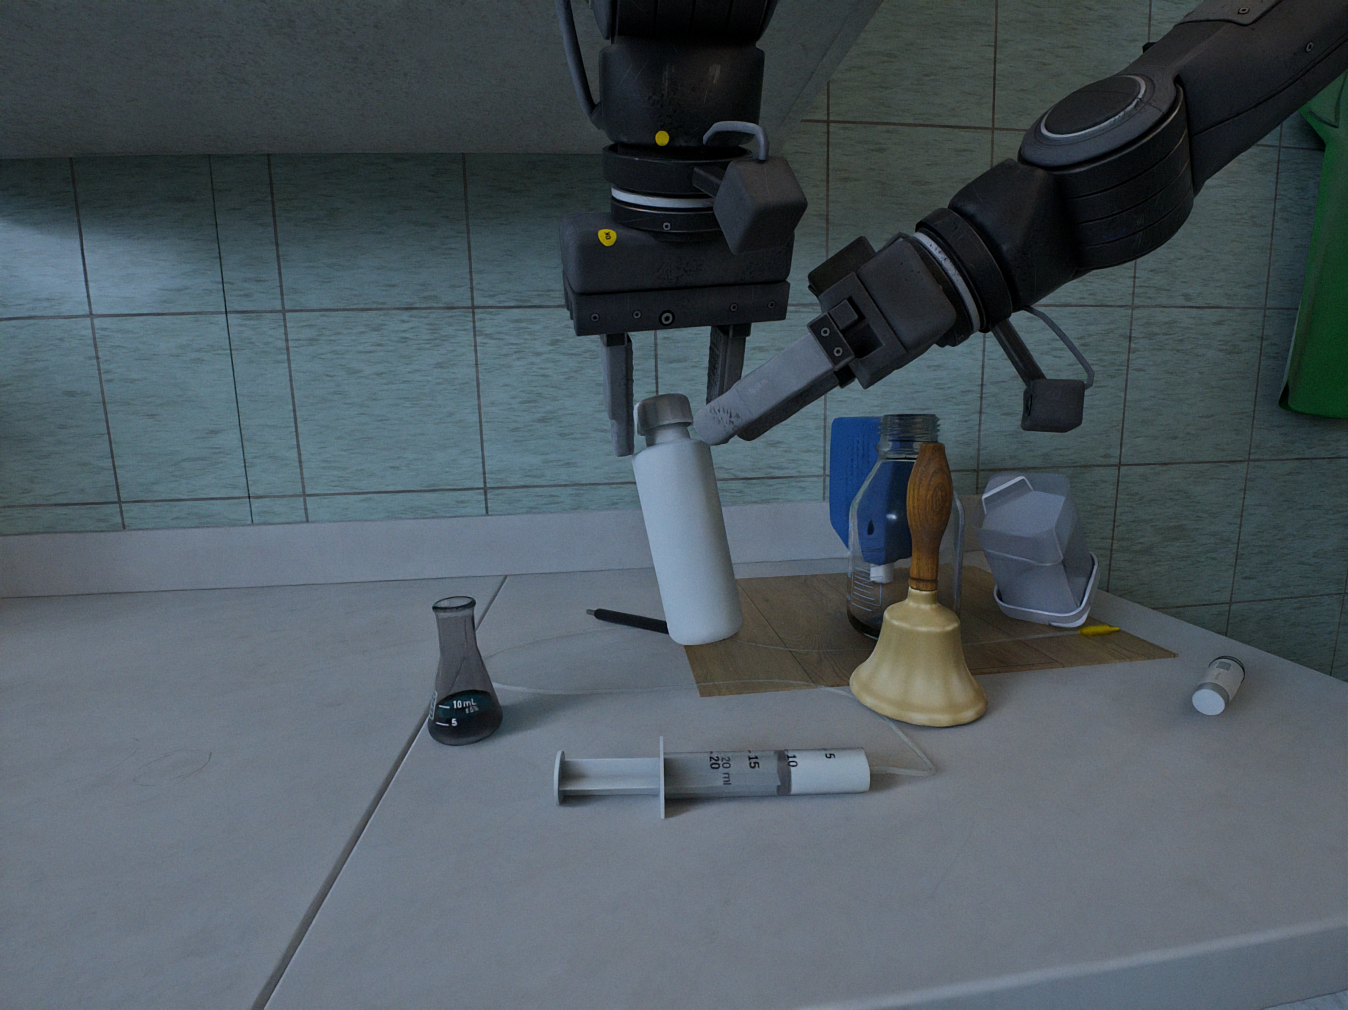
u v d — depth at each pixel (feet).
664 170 0.825
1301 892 0.716
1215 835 0.824
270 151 1.991
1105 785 0.947
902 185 2.250
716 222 0.891
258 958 0.673
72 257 1.988
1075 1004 0.642
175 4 1.240
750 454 2.347
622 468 2.303
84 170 1.951
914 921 0.709
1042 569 1.473
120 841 0.863
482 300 2.155
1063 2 2.206
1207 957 0.654
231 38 1.371
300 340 2.110
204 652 1.580
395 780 1.014
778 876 0.788
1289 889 0.722
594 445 2.278
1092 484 2.526
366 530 2.192
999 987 0.627
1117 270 2.392
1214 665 1.217
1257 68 0.830
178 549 2.130
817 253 2.255
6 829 0.885
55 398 2.050
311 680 1.404
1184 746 1.043
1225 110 0.869
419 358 2.163
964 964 0.650
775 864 0.809
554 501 2.294
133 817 0.918
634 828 0.887
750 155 0.878
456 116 1.809
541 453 2.262
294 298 2.087
